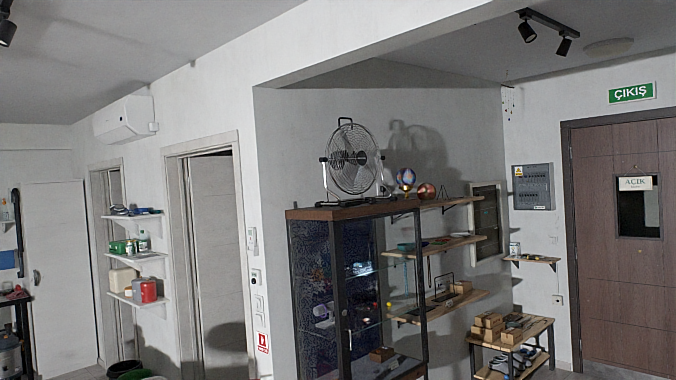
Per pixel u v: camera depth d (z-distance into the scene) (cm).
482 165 392.8
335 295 218.1
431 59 314.4
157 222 329.6
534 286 410.4
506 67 356.6
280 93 244.4
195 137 282.3
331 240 217.4
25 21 197.4
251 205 240.5
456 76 367.2
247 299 248.0
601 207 365.6
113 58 261.0
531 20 243.6
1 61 252.2
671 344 337.6
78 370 467.5
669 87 327.2
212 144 264.3
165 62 276.6
